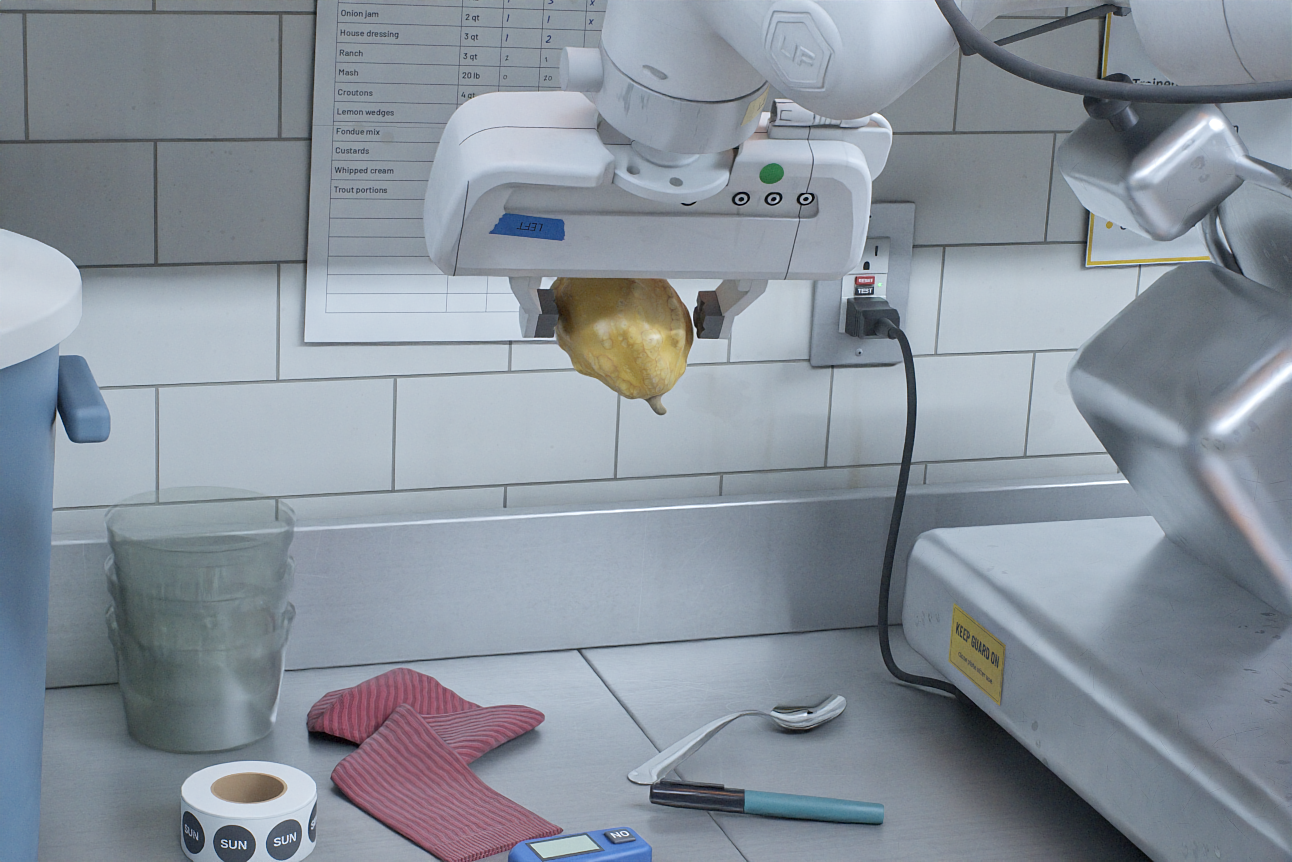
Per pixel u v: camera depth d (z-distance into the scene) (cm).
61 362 137.7
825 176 114.6
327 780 154.0
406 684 162.6
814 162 114.1
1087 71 178.7
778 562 179.4
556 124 112.4
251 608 168.0
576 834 144.9
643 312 119.6
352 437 169.3
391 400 169.5
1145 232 153.2
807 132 114.4
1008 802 155.8
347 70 161.8
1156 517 168.4
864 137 115.2
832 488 181.8
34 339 123.1
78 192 159.1
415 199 165.6
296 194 163.5
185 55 158.7
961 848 149.3
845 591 181.7
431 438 171.1
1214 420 150.5
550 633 175.3
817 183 114.8
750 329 176.2
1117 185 151.9
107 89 157.8
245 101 160.7
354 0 160.7
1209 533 158.7
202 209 161.8
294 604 168.8
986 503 183.3
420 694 162.7
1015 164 179.0
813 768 159.2
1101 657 149.3
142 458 165.2
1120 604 157.8
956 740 164.5
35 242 136.4
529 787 154.5
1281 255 156.7
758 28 100.9
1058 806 155.6
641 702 168.0
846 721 166.6
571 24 165.6
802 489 181.0
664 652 176.7
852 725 166.1
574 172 110.6
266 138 161.8
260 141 161.8
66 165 158.4
